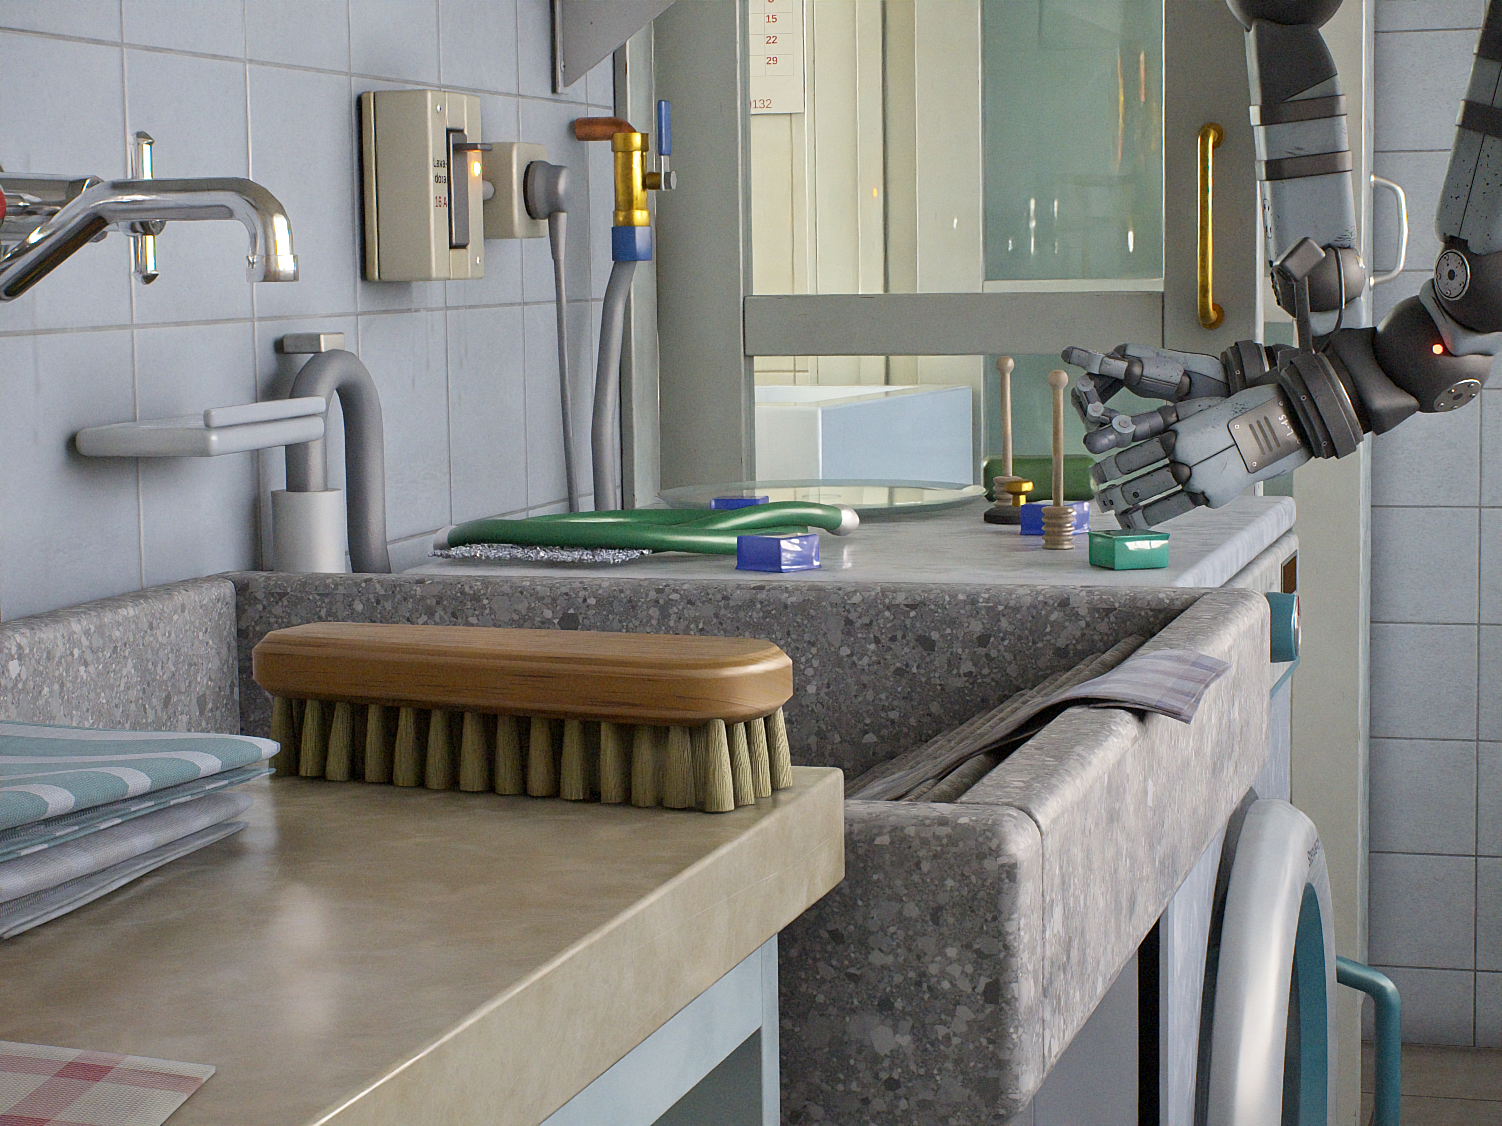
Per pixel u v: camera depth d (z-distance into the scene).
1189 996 1.753
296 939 0.691
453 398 2.075
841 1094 0.947
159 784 0.756
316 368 1.770
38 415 1.535
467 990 0.640
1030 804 0.961
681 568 1.783
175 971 0.661
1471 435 3.828
